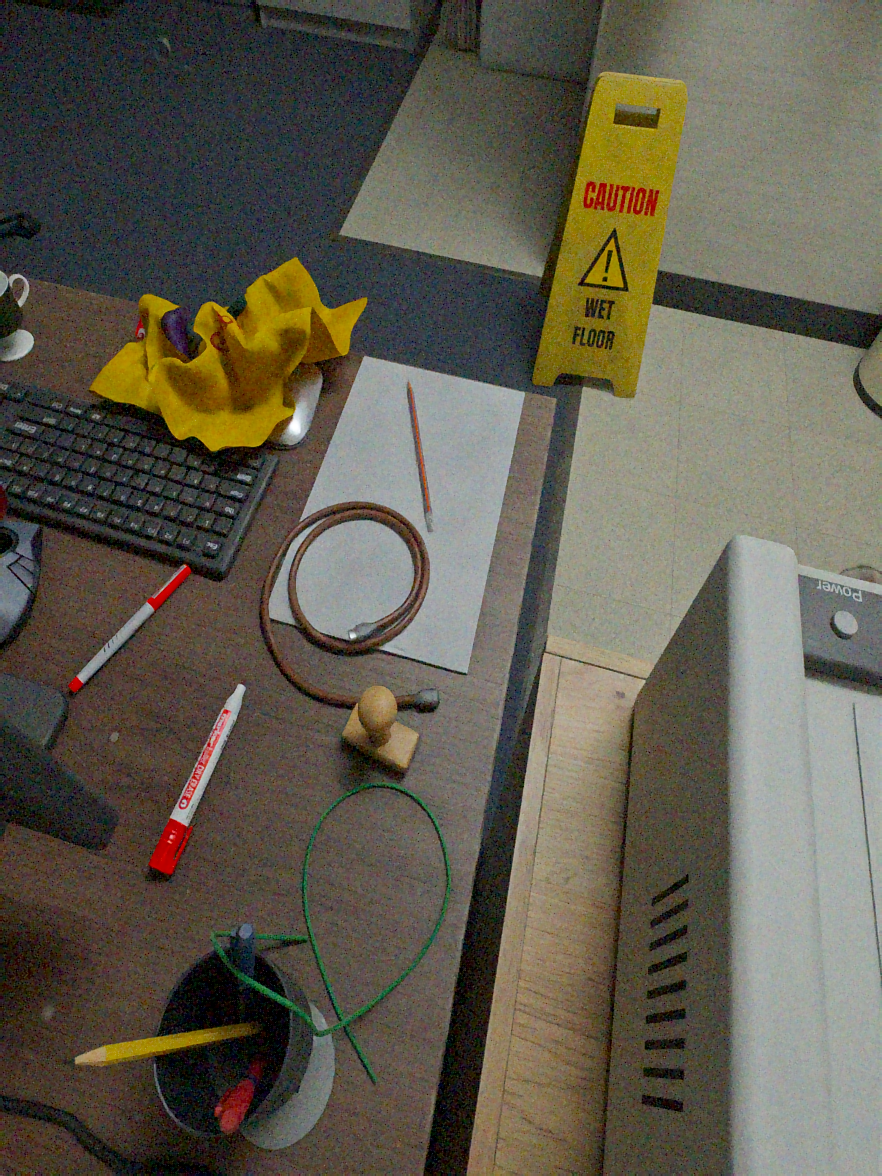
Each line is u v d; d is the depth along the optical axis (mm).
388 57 2711
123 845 506
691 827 383
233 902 489
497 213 2198
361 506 657
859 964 329
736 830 325
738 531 1588
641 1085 387
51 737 534
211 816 518
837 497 1648
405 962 473
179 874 497
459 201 2225
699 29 1477
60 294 814
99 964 467
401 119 2474
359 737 535
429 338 1889
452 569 631
